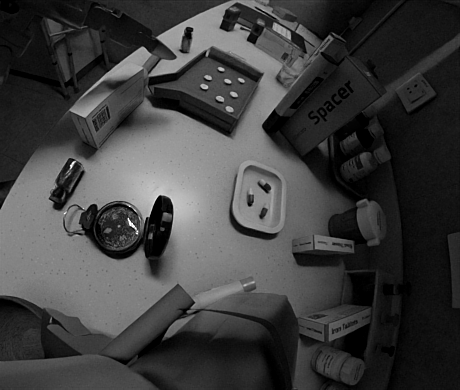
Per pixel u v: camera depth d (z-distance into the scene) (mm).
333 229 282
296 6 662
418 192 268
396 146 341
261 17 463
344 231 259
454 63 185
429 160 253
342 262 286
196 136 245
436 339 153
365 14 539
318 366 200
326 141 365
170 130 233
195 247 206
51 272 139
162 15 829
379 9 439
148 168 209
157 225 170
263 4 612
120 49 1086
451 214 195
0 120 726
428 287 200
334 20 663
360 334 265
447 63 201
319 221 288
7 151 735
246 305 62
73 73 878
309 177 307
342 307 238
